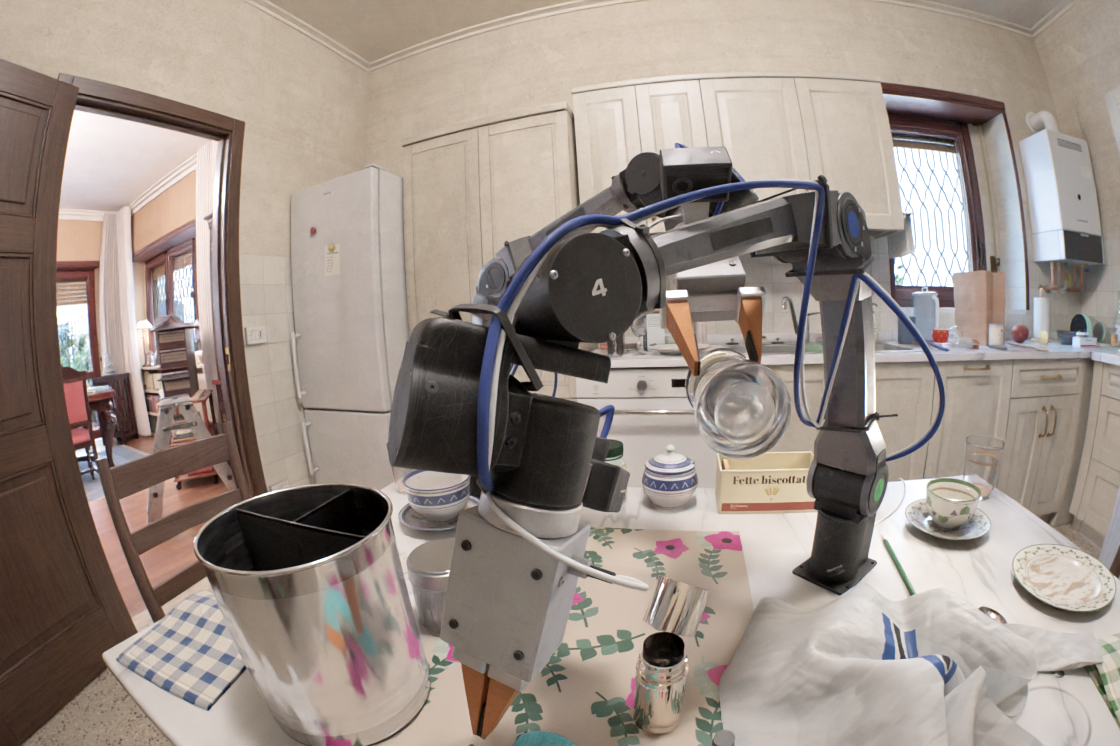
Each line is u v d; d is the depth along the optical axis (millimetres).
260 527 302
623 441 1738
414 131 2445
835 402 406
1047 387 1163
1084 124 1053
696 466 1669
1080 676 134
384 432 1968
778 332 2044
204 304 3096
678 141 1750
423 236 2035
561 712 296
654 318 1940
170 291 3867
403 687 277
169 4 1015
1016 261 1617
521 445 214
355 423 2014
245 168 1691
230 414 1724
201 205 2963
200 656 297
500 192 1900
